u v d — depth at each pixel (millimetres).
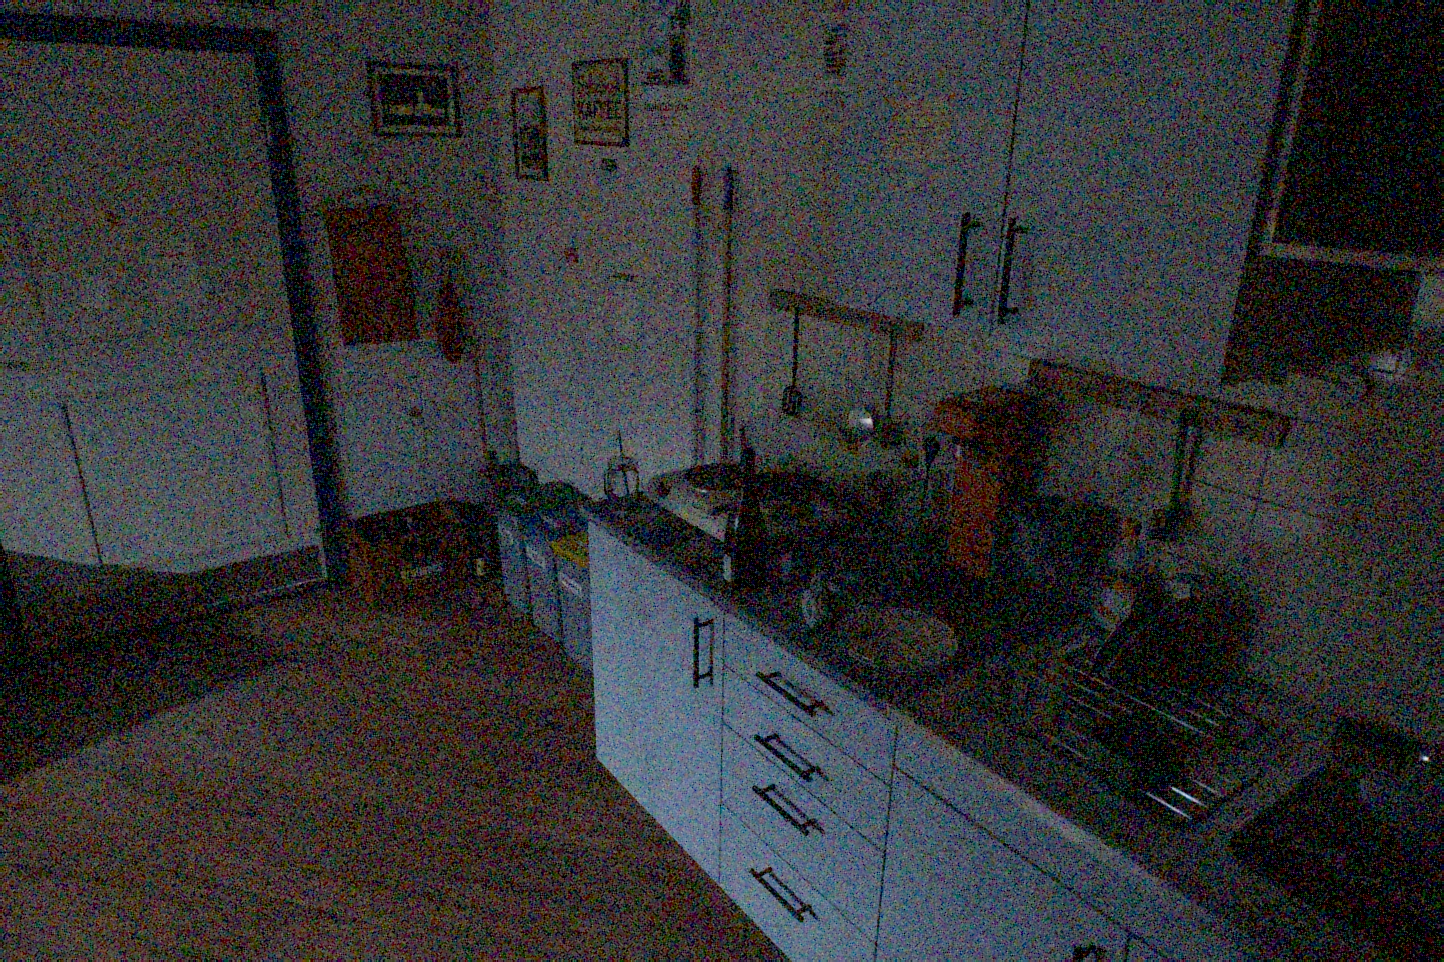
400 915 2273
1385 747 1446
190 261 3259
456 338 3855
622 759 2552
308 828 2551
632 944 2203
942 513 2209
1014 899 1467
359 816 2598
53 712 3035
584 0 3053
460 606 3756
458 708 3092
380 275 3609
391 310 3671
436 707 3095
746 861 2117
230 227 3301
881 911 1749
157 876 2379
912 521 2286
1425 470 1406
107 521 3341
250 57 3191
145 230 3158
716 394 2877
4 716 3010
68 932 2209
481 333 3966
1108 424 1816
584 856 2469
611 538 2351
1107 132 1377
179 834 2521
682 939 2219
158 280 3219
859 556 2143
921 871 1635
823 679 1756
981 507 1954
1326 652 1571
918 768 1590
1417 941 1283
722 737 2104
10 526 3175
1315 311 1422
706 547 2176
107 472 3297
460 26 3566
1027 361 1937
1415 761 1468
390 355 3769
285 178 3354
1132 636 1607
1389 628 1487
